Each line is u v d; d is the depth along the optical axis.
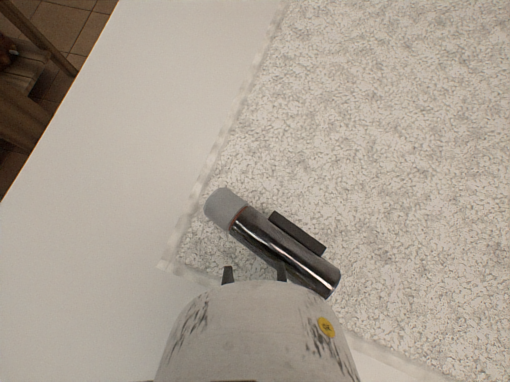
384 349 0.169
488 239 0.186
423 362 0.166
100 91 0.251
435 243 0.187
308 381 0.067
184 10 0.277
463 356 0.166
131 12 0.280
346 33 0.250
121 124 0.238
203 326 0.086
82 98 0.250
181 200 0.213
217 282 0.188
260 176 0.211
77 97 0.250
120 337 0.184
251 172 0.212
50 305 0.194
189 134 0.231
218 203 0.177
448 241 0.187
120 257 0.202
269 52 0.249
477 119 0.215
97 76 0.257
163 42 0.265
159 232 0.206
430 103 0.222
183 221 0.203
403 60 0.237
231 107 0.232
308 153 0.214
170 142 0.230
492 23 0.242
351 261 0.187
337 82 0.234
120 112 0.242
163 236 0.205
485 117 0.215
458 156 0.206
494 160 0.203
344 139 0.216
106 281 0.197
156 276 0.196
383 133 0.216
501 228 0.188
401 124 0.218
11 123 1.083
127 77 0.254
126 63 0.260
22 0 1.491
